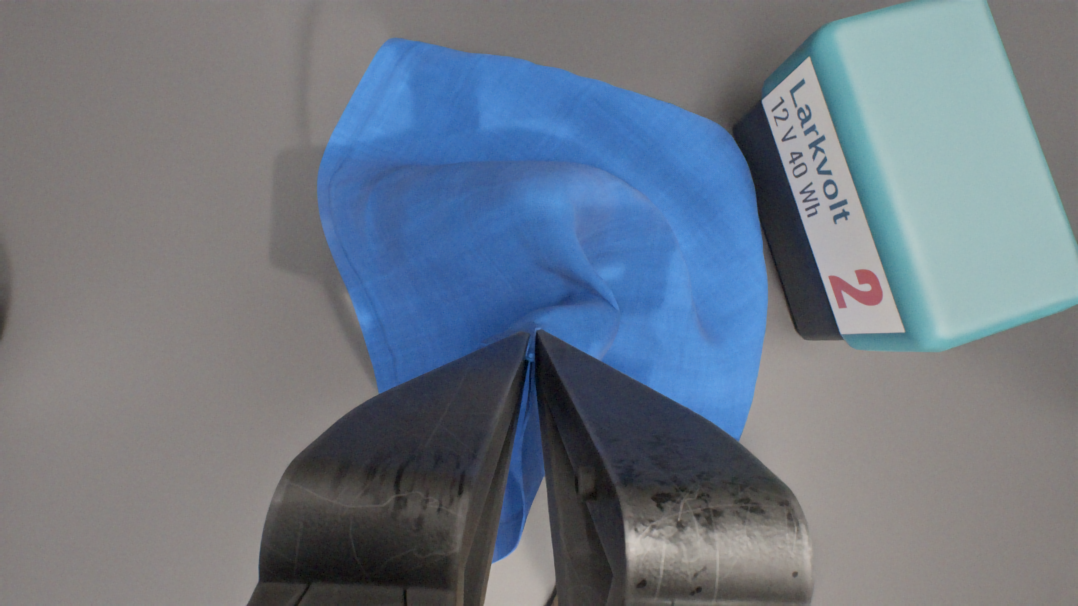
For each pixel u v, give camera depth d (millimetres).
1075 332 236
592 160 221
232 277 210
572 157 222
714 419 213
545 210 132
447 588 51
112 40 215
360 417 66
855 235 167
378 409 69
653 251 186
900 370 228
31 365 202
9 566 195
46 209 207
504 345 108
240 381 207
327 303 212
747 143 219
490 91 214
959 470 226
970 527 224
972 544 224
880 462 224
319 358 210
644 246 184
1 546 196
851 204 165
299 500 51
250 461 205
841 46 158
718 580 52
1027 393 231
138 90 214
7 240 205
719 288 217
